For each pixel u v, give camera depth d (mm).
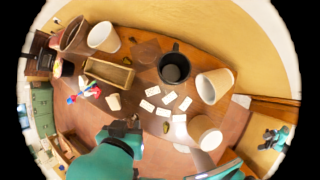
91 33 211
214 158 1114
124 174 65
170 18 218
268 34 55
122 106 319
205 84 294
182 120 299
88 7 176
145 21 272
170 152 1152
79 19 180
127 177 61
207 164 488
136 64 310
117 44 280
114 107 307
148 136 1161
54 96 1309
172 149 1149
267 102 629
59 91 1276
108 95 321
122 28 309
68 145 774
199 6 130
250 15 62
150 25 293
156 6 179
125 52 311
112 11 225
